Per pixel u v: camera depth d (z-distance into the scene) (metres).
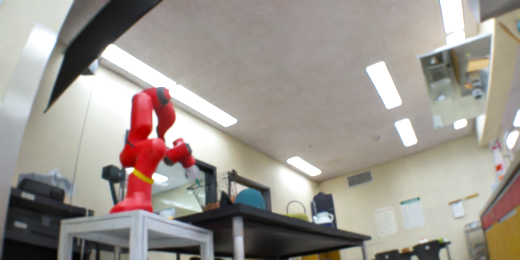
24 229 1.380
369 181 6.299
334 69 3.396
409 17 2.676
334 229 1.963
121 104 3.095
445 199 5.213
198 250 2.257
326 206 2.456
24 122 0.752
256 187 4.913
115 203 2.419
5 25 0.747
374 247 5.739
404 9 2.585
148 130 1.345
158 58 3.025
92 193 2.491
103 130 2.805
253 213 1.253
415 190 5.648
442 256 4.864
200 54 3.039
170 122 1.615
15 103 0.738
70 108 2.545
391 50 3.122
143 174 1.227
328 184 6.865
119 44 2.774
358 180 6.462
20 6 0.805
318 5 2.560
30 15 0.837
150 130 1.357
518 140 5.972
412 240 5.333
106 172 2.265
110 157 2.783
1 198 0.630
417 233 5.324
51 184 1.683
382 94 3.917
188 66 3.186
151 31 2.684
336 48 3.081
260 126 4.468
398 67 3.396
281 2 2.517
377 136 5.035
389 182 6.039
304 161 5.832
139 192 1.188
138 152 1.256
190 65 3.175
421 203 5.484
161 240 1.324
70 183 1.702
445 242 3.889
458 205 4.992
